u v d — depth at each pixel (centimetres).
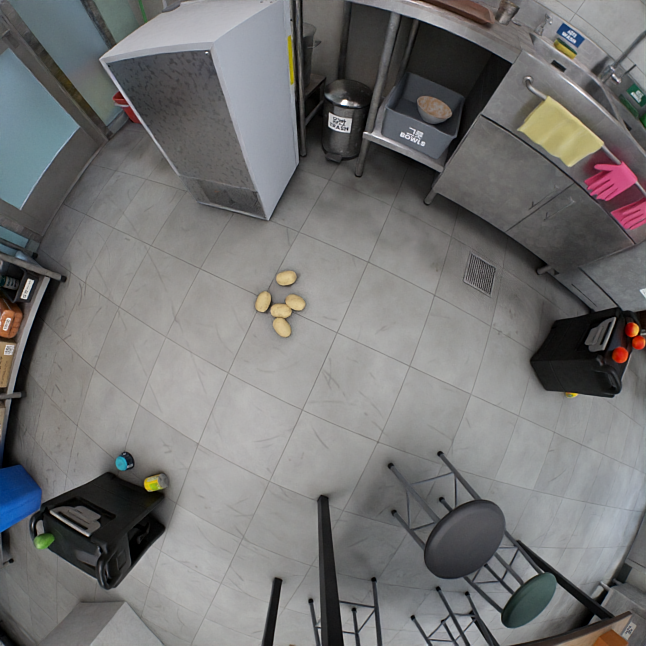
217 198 105.9
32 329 99.8
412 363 109.1
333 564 55.6
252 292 110.7
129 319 105.4
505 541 94.6
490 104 55.1
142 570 82.0
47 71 54.6
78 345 101.1
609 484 100.8
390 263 116.4
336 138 110.1
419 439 103.6
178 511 91.5
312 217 118.4
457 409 106.6
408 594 88.2
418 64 87.3
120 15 65.2
